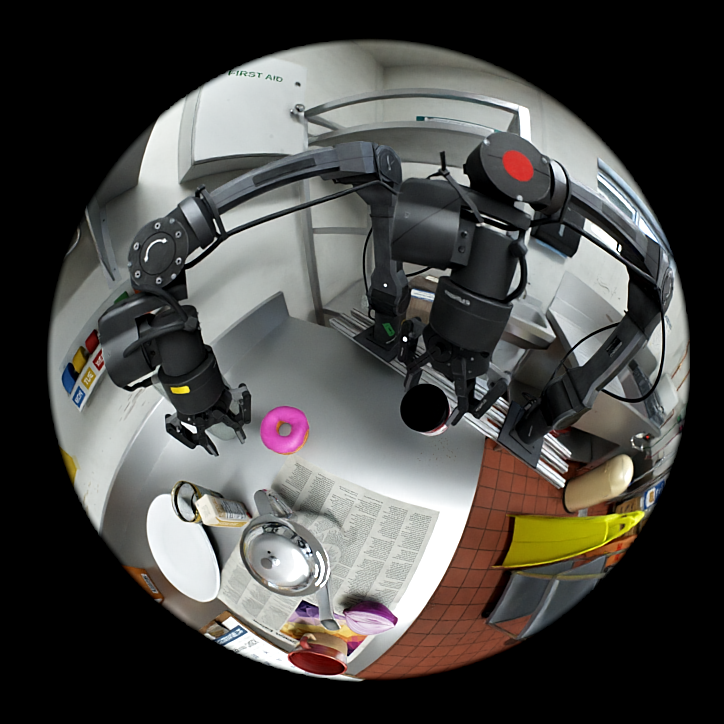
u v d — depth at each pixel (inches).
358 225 32.78
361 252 38.46
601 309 21.40
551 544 10.13
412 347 9.66
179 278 4.14
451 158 13.56
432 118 6.27
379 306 16.68
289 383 16.79
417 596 4.76
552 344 37.67
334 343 20.68
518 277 33.37
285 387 16.46
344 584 5.68
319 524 7.00
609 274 14.82
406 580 5.87
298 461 11.88
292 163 3.91
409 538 8.19
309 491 10.41
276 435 11.84
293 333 21.94
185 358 4.56
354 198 27.34
